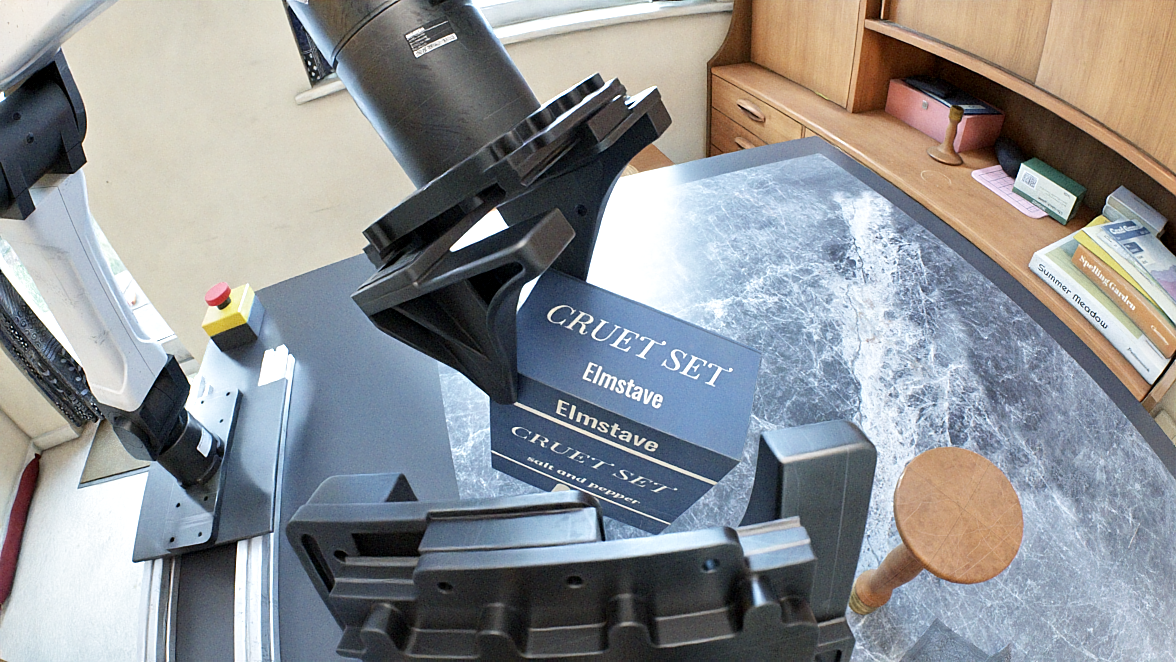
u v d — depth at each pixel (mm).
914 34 792
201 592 361
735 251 638
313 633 340
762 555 70
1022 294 525
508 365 197
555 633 70
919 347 489
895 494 223
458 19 144
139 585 1027
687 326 247
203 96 1010
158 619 311
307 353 589
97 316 254
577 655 66
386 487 89
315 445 484
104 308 260
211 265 1317
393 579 73
